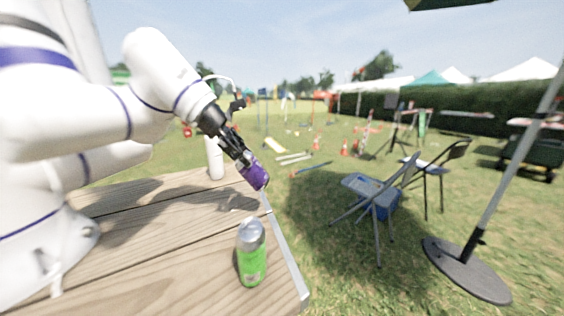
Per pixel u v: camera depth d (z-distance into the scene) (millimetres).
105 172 373
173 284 278
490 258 1064
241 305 253
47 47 195
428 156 3108
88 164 331
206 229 399
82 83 222
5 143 156
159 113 309
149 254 330
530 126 729
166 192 548
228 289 274
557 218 1453
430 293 866
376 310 803
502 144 4108
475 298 852
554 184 2079
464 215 1492
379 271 991
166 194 537
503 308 807
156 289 270
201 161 2641
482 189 1947
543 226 1357
